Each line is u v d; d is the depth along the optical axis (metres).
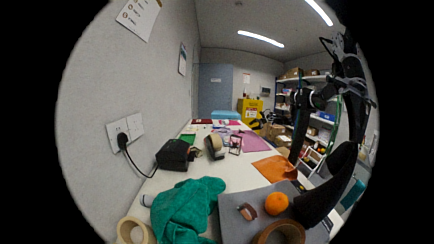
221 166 0.409
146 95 0.317
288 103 2.210
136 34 0.135
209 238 0.107
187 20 0.555
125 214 0.087
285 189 0.190
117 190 0.110
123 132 0.175
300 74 1.363
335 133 0.785
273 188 0.207
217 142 0.465
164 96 0.498
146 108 0.327
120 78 0.154
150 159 0.340
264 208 0.150
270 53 1.891
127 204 0.121
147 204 0.148
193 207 0.162
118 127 0.166
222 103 2.259
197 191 0.204
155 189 0.236
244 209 0.155
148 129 0.347
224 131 0.803
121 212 0.078
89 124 0.065
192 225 0.117
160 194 0.180
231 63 2.191
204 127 0.933
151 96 0.358
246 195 0.201
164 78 0.465
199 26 1.099
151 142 0.366
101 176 0.074
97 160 0.077
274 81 2.400
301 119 0.463
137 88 0.250
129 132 0.216
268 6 0.403
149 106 0.350
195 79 2.074
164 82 0.474
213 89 2.148
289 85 2.221
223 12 0.730
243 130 0.891
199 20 0.921
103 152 0.104
